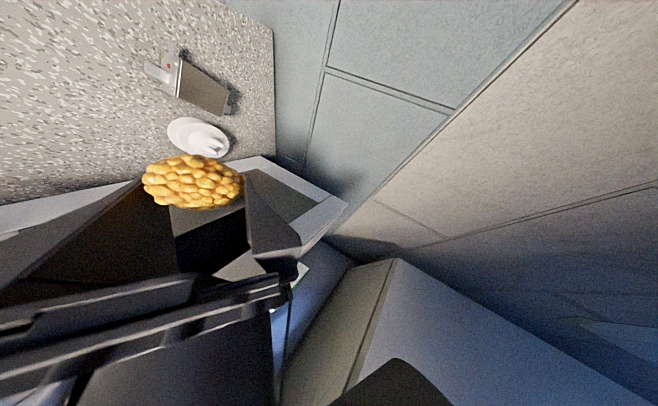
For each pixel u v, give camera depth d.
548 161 0.148
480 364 0.215
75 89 0.121
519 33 0.111
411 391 0.057
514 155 0.157
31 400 0.073
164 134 0.181
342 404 0.058
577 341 0.290
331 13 0.154
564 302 0.246
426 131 0.181
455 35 0.125
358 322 0.251
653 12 0.087
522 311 0.310
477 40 0.122
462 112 0.155
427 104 0.164
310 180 0.374
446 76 0.143
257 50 0.188
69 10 0.099
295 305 0.421
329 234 0.544
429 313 0.250
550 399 0.206
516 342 0.252
